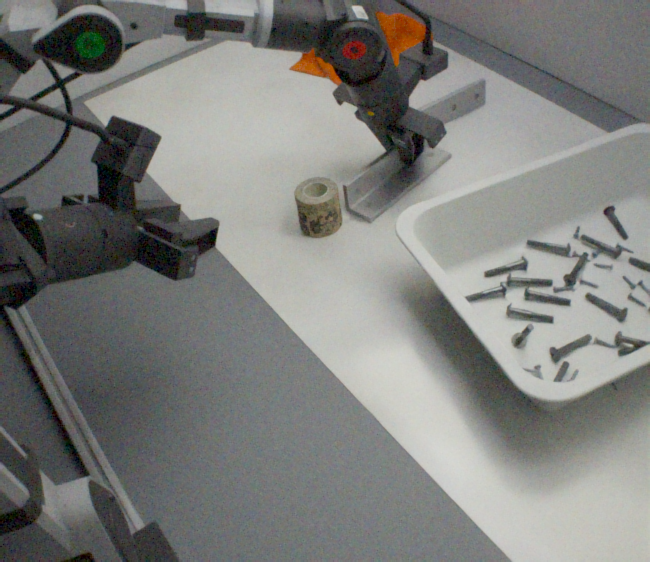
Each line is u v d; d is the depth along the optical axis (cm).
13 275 50.1
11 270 50.4
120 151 58.3
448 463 64.7
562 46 102.1
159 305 82.5
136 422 71.6
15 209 54.0
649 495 60.0
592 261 79.4
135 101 114.5
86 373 76.6
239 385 73.5
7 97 52.1
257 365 75.0
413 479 64.1
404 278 81.0
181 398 73.1
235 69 117.7
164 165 101.1
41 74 112.5
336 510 62.8
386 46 77.4
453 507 61.8
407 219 75.6
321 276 82.7
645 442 63.6
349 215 89.3
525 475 62.9
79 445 67.8
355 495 63.7
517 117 100.0
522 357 71.6
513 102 102.6
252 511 63.6
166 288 84.3
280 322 78.7
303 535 61.5
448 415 68.2
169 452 68.8
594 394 67.8
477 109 102.3
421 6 124.4
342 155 98.0
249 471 66.5
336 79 111.5
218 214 92.3
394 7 127.6
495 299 77.2
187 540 62.2
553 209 82.1
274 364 74.9
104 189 59.9
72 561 43.6
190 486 66.0
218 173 98.3
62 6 69.1
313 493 64.2
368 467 65.5
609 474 61.9
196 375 74.9
